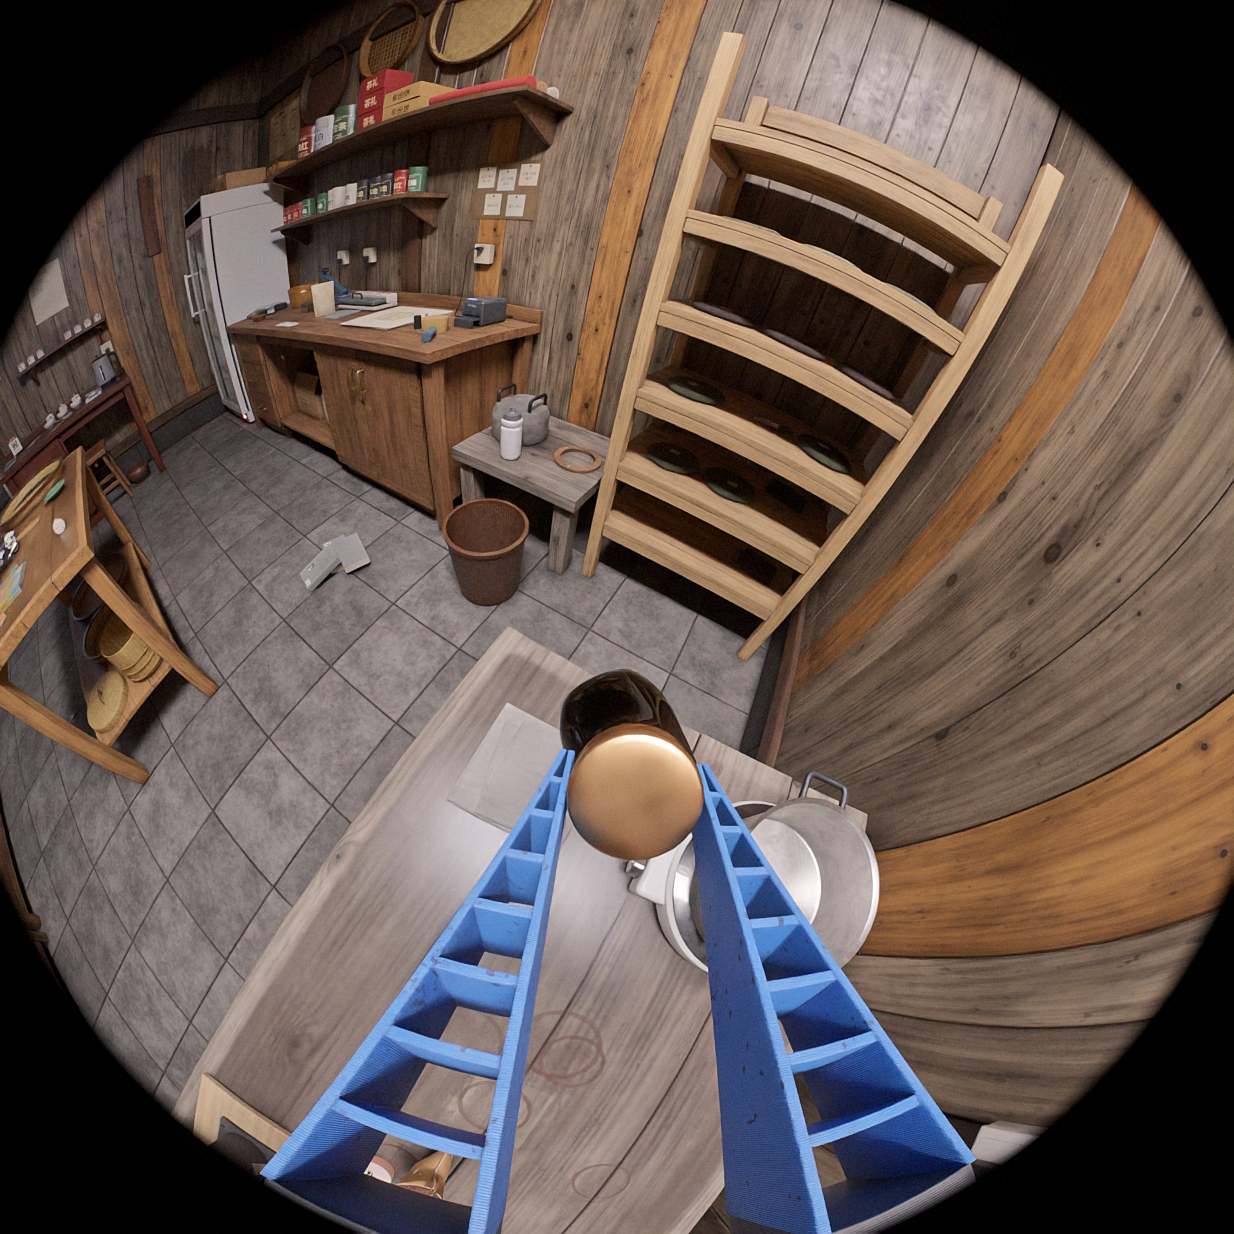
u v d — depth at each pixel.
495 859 0.060
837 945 0.232
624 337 1.225
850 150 0.432
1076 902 0.111
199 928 0.445
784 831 0.353
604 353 1.302
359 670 1.109
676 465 1.161
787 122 0.438
